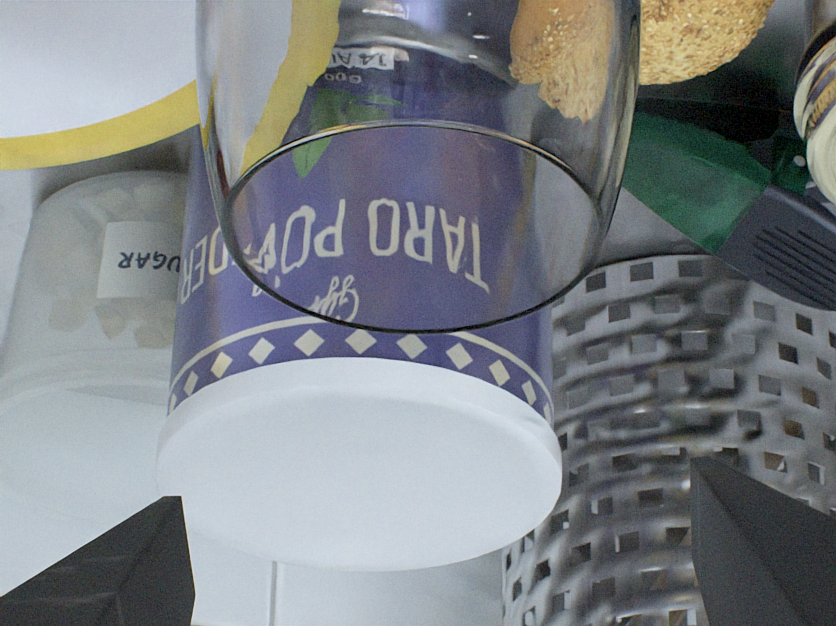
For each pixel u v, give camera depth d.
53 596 0.168
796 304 0.752
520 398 0.579
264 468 0.595
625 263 0.756
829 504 0.717
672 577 0.689
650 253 0.758
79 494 0.832
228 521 0.622
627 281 0.750
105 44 0.618
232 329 0.578
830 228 0.668
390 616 0.843
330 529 0.625
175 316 0.616
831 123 0.580
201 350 0.584
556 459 0.588
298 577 0.840
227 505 0.614
